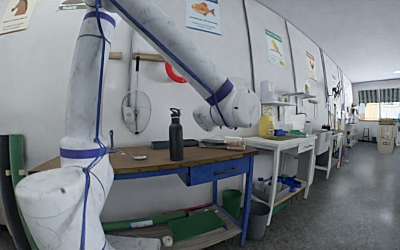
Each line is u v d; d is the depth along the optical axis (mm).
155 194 1189
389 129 2207
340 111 3421
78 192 189
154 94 1156
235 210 1292
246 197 923
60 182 183
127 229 916
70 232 155
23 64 640
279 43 1843
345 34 1802
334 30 1825
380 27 1111
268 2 1630
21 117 674
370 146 3383
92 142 333
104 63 365
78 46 301
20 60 619
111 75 1000
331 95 2720
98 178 320
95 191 270
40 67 724
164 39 286
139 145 1123
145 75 1115
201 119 475
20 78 642
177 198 1276
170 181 1243
